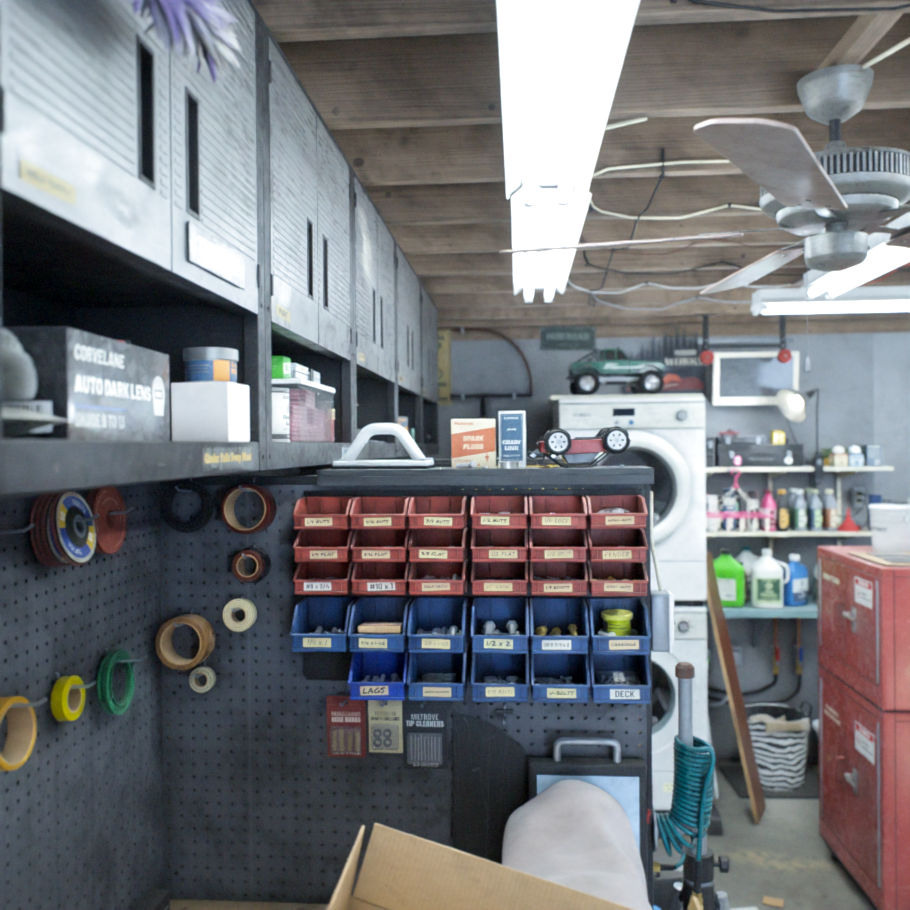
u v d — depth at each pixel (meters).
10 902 1.165
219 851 1.654
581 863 1.298
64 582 1.311
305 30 1.410
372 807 1.632
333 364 2.024
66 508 1.238
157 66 0.935
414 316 3.230
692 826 1.567
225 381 1.209
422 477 1.575
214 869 1.655
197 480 1.654
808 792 4.399
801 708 4.620
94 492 1.376
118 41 0.843
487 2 1.386
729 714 4.882
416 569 1.600
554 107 1.412
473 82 1.794
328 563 1.618
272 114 1.375
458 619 1.600
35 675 1.230
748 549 4.756
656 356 4.903
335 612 1.618
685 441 4.009
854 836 3.384
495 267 3.413
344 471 1.586
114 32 0.832
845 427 4.825
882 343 4.807
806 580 4.545
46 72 0.714
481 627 1.598
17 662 1.187
